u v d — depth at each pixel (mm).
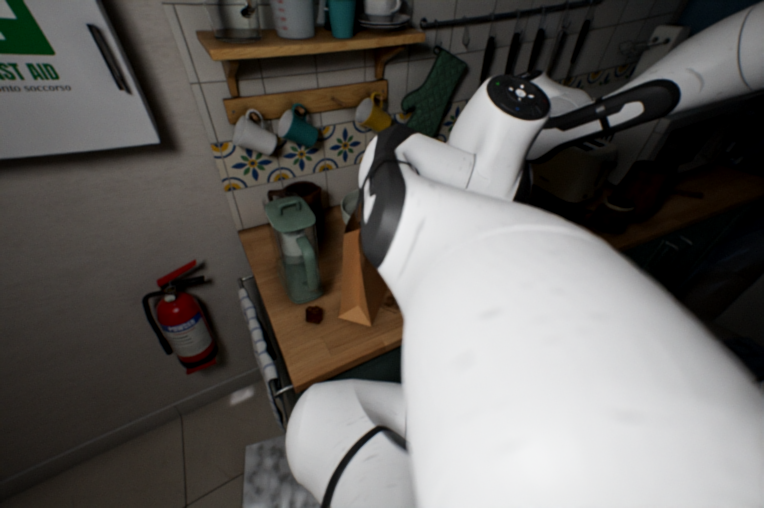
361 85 1098
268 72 980
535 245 140
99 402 1374
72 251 1035
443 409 104
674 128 1277
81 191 961
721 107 1327
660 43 1402
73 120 764
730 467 76
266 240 1171
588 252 137
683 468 75
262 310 1478
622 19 1470
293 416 400
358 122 1113
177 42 867
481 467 87
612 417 81
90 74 737
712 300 2171
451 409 101
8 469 1369
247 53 780
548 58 1406
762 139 1797
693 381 88
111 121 788
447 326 124
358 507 267
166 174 1020
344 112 1139
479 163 375
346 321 925
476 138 397
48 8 675
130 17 823
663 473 75
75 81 735
